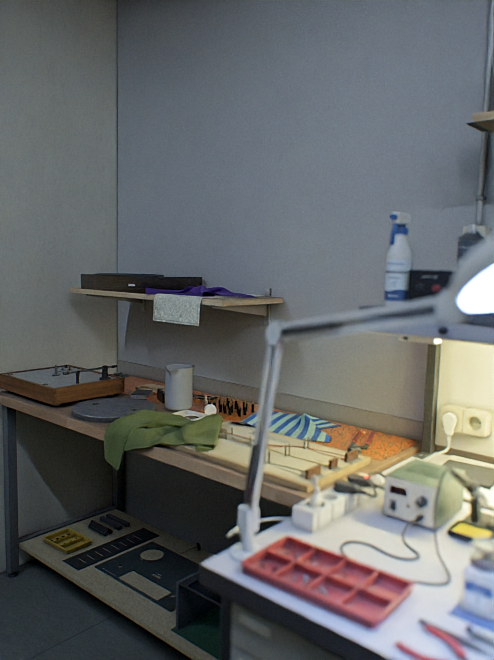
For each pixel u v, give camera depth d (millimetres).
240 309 2162
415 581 1045
